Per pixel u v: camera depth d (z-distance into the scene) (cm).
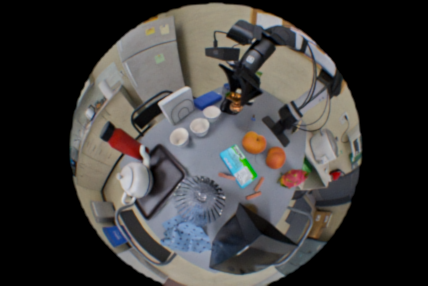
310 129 43.4
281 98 50.4
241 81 13.7
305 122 44.7
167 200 23.2
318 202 62.1
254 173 26.7
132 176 15.7
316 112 31.0
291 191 24.9
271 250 5.8
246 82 14.4
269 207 23.0
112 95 35.6
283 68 30.4
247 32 5.2
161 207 21.8
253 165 29.7
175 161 27.2
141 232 18.6
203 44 46.4
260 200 24.4
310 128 43.0
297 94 36.8
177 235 15.6
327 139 21.2
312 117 36.5
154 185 24.6
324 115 25.3
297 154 32.3
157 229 17.5
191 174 27.7
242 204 24.0
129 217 19.8
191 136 33.7
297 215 25.7
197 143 32.5
